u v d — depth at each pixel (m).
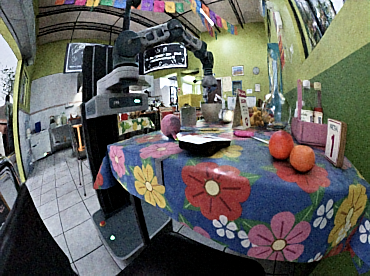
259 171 0.194
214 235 0.217
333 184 0.103
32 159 1.753
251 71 4.791
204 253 0.346
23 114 1.231
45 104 2.800
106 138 0.725
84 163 2.359
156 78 7.755
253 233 0.172
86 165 2.257
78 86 3.880
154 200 0.311
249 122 0.615
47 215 0.738
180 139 0.300
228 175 0.195
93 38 4.098
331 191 0.096
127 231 0.649
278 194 0.149
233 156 0.266
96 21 3.057
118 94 0.503
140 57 5.038
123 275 0.255
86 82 0.573
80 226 0.846
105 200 0.728
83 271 0.444
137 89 6.942
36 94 2.229
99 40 4.444
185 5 3.502
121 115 1.693
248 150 0.294
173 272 0.286
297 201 0.133
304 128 0.291
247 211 0.176
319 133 0.258
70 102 3.898
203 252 0.350
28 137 1.556
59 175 1.719
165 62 4.804
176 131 0.442
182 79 6.964
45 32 1.226
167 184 0.267
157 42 0.532
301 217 0.128
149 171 0.297
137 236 0.624
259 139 0.363
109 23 3.567
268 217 0.158
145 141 0.439
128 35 0.395
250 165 0.219
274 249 0.154
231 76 5.326
